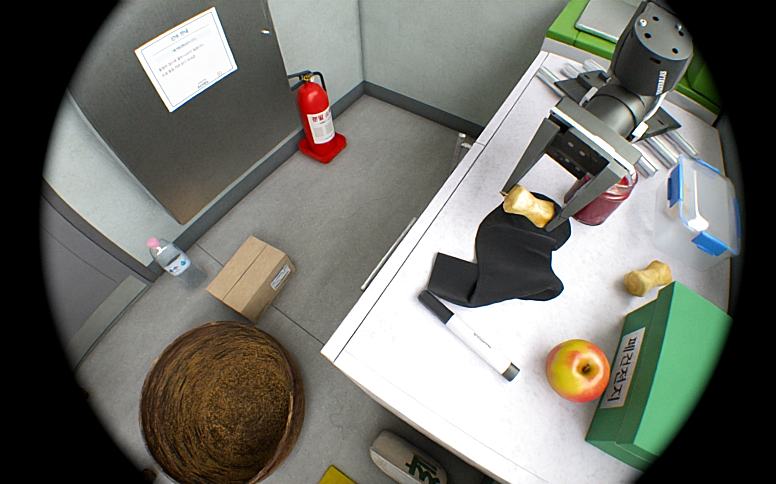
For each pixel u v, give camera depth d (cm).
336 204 149.2
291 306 121.5
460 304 34.3
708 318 25.1
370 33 161.8
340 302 122.6
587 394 26.0
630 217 42.5
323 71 156.4
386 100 192.2
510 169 47.4
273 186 155.4
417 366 32.0
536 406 29.6
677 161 46.5
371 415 100.8
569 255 39.2
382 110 188.8
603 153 28.1
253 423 97.9
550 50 72.2
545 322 34.4
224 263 131.6
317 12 133.0
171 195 96.2
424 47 150.7
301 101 138.9
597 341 33.1
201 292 124.1
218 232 140.3
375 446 71.4
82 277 95.4
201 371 103.6
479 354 31.7
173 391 94.3
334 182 156.9
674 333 24.6
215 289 109.4
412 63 161.7
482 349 31.5
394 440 78.5
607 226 41.7
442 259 37.9
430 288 35.4
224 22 83.2
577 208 31.5
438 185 156.0
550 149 34.8
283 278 123.4
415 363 32.2
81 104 60.6
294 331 116.2
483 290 35.3
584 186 32.7
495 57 134.4
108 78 63.9
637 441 20.0
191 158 96.6
